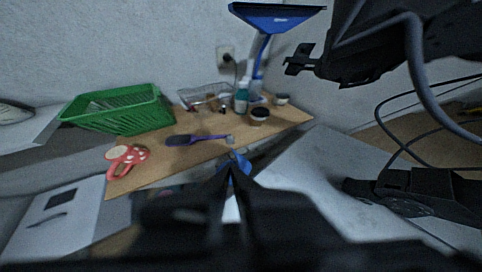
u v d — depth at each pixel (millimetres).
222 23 310
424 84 71
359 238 184
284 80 466
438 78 193
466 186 116
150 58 311
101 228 547
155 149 319
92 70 283
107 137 494
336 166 275
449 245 173
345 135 350
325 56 99
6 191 524
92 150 525
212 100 354
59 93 295
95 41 244
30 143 210
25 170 465
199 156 301
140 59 304
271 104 488
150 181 254
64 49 236
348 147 316
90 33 232
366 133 1378
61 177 603
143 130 349
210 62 392
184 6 254
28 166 454
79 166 586
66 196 598
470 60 61
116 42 258
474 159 1106
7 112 237
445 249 174
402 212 155
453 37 58
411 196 137
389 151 1185
